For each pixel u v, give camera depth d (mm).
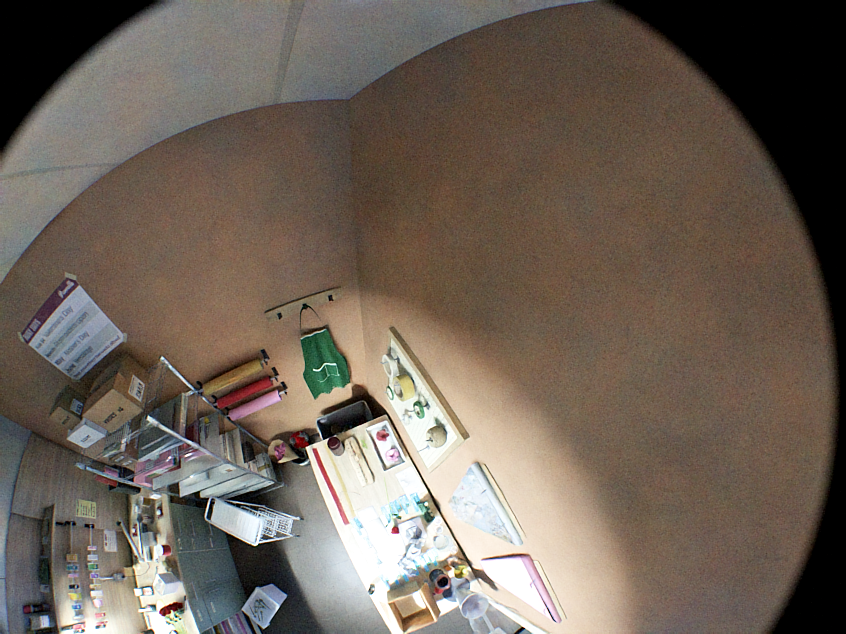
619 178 75
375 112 298
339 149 500
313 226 761
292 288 979
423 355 777
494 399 498
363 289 1106
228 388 1265
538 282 268
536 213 203
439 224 403
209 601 918
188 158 267
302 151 456
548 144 114
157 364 790
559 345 279
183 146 222
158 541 922
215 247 604
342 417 2101
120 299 451
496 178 218
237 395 1242
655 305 113
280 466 2267
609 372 205
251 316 978
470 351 521
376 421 1623
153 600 621
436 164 295
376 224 660
